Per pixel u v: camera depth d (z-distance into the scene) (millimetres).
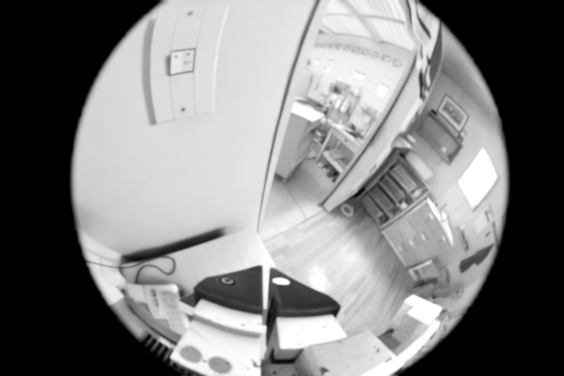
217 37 52
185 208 192
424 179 950
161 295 95
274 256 1004
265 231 1143
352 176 1107
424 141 989
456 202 662
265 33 72
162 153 105
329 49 1552
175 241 240
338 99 1676
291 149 1271
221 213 276
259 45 82
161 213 158
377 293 864
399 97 556
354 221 1512
